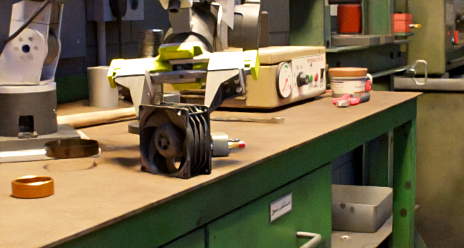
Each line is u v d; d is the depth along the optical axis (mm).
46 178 846
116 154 1075
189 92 1563
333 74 1727
